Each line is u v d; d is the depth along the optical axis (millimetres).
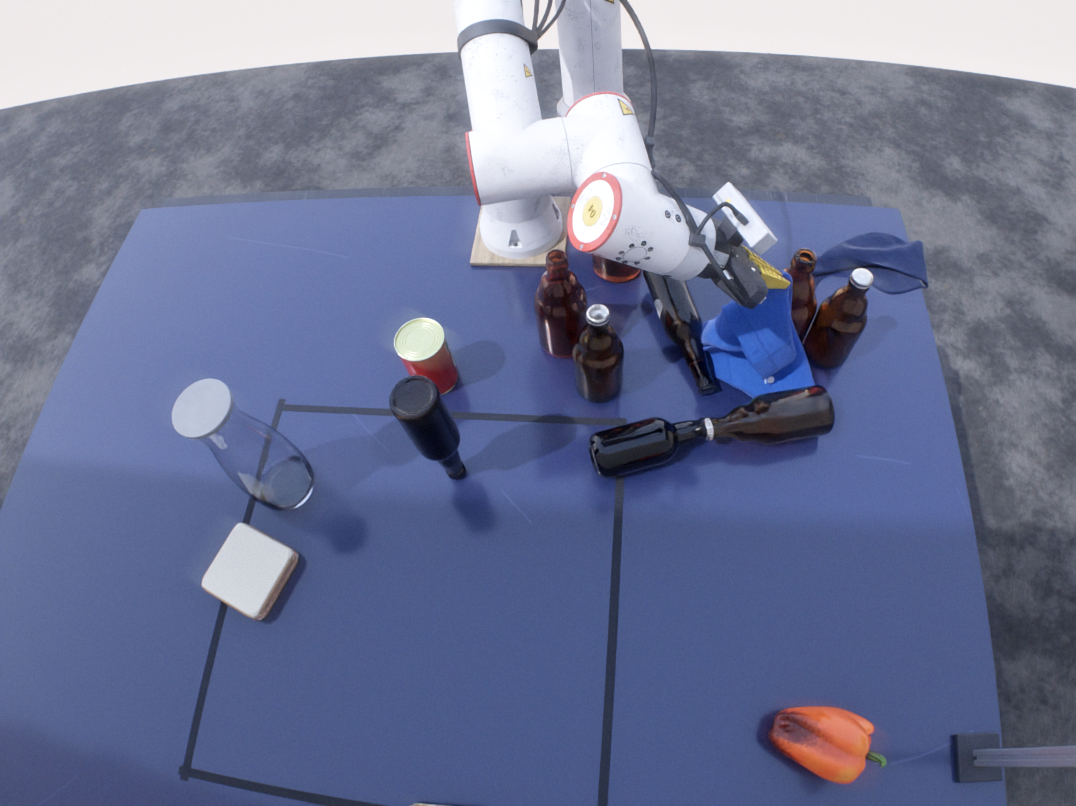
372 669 812
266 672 818
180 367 1075
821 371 971
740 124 2515
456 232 1168
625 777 729
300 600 863
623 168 611
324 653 826
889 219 1110
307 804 734
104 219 2592
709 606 819
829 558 834
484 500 915
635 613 823
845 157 2388
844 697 748
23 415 2116
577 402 979
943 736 710
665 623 814
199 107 2928
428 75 2844
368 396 1014
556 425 963
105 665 831
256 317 1113
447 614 841
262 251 1192
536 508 903
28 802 737
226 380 1053
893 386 948
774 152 2422
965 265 2097
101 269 2437
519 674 797
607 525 883
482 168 634
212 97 2958
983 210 2216
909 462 888
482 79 639
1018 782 1338
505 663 805
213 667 824
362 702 793
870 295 1032
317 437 986
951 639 765
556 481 920
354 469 954
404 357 915
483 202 668
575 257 1116
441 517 908
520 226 1062
